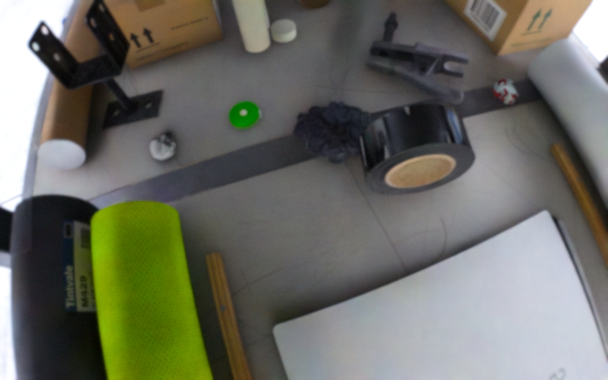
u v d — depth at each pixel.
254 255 0.375
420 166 0.372
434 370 0.298
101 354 0.275
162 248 0.296
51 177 0.440
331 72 0.480
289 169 0.417
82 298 0.281
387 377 0.299
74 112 0.414
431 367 0.299
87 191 0.423
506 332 0.305
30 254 0.260
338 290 0.354
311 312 0.346
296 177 0.412
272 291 0.357
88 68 0.378
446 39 0.506
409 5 0.549
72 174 0.438
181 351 0.257
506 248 0.343
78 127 0.415
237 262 0.372
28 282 0.247
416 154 0.289
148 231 0.293
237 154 0.431
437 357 0.303
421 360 0.303
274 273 0.365
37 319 0.236
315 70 0.483
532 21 0.413
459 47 0.498
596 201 0.371
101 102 0.494
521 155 0.408
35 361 0.217
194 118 0.460
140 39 0.466
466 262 0.341
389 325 0.321
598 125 0.331
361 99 0.456
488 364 0.293
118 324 0.243
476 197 0.387
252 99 0.467
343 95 0.460
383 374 0.301
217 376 0.321
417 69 0.429
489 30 0.476
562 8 0.394
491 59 0.486
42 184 0.436
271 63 0.495
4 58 1.023
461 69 0.440
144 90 0.494
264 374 0.321
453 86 0.461
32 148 0.495
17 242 0.263
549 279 0.323
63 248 0.284
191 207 0.403
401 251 0.367
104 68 0.373
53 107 0.396
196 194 0.411
